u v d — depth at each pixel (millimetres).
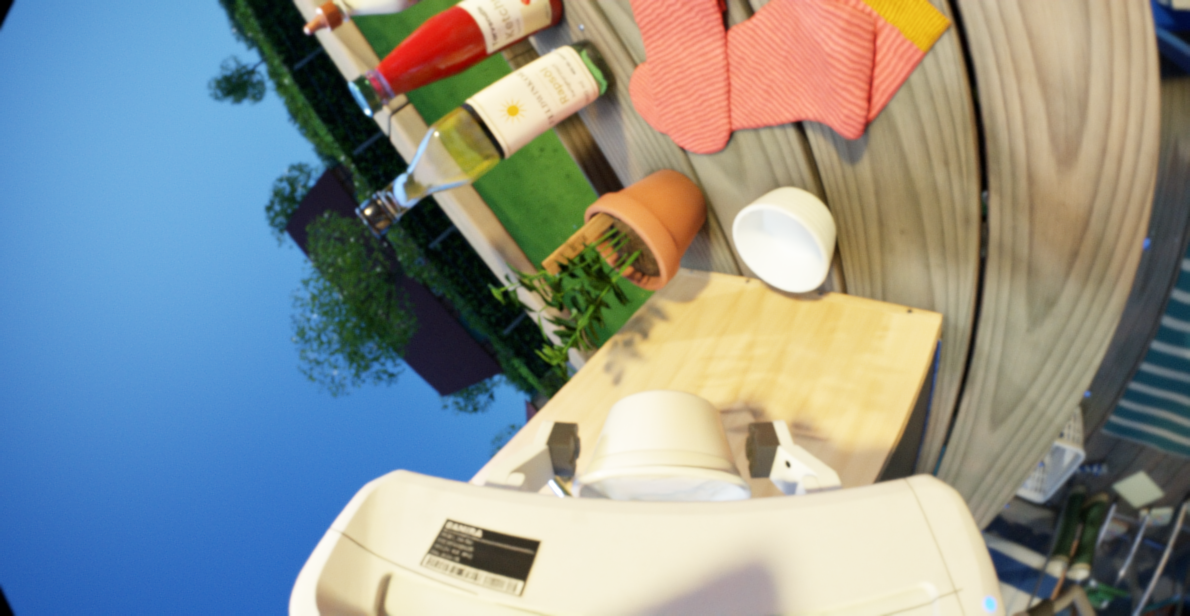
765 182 295
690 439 130
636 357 416
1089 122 59
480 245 436
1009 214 137
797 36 167
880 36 135
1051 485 614
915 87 143
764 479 233
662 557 80
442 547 83
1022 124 99
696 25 213
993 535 934
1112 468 398
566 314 471
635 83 307
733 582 70
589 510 96
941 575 52
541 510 97
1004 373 196
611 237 388
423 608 67
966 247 179
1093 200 77
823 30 143
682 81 266
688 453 124
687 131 306
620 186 581
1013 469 223
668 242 331
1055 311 132
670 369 372
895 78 147
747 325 357
